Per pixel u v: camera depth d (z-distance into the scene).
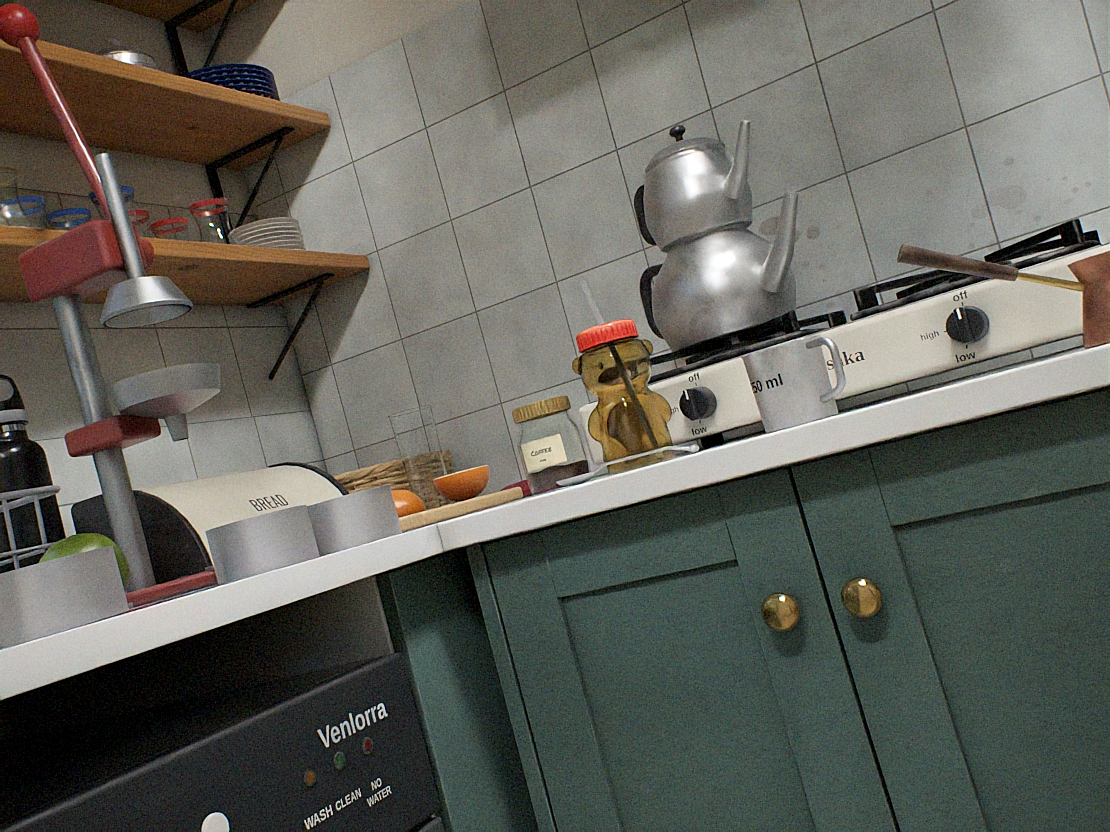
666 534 1.135
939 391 0.970
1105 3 1.448
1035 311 1.138
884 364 1.205
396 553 1.145
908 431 0.984
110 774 0.903
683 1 1.684
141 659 1.358
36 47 1.362
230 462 1.861
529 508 1.157
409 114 1.910
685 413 1.282
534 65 1.799
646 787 1.175
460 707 1.236
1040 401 0.938
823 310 1.624
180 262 1.623
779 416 1.121
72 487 1.607
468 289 1.885
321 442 2.047
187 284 1.750
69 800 0.837
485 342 1.878
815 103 1.609
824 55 1.599
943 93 1.534
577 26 1.762
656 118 1.715
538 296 1.827
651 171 1.435
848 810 1.075
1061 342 1.493
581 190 1.779
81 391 1.298
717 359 1.337
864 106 1.580
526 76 1.807
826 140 1.605
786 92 1.626
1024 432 0.981
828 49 1.596
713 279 1.368
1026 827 1.015
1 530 1.295
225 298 1.900
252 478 1.575
